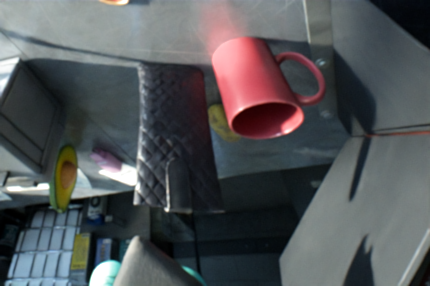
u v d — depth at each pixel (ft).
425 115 0.716
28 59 1.312
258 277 10.173
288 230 10.718
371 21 0.793
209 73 1.316
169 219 7.471
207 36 1.170
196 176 0.887
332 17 1.055
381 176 0.800
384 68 0.821
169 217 7.519
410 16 1.060
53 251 10.090
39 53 1.282
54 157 1.345
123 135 1.713
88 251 6.138
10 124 1.121
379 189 0.767
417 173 0.643
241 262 10.644
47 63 1.323
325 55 1.196
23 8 1.121
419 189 0.601
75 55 1.279
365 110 1.078
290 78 1.315
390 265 0.546
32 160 1.200
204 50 1.222
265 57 1.065
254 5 1.061
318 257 0.890
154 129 0.993
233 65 1.076
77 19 1.144
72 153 1.814
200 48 1.216
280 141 1.678
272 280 9.975
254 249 10.653
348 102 1.230
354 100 1.151
